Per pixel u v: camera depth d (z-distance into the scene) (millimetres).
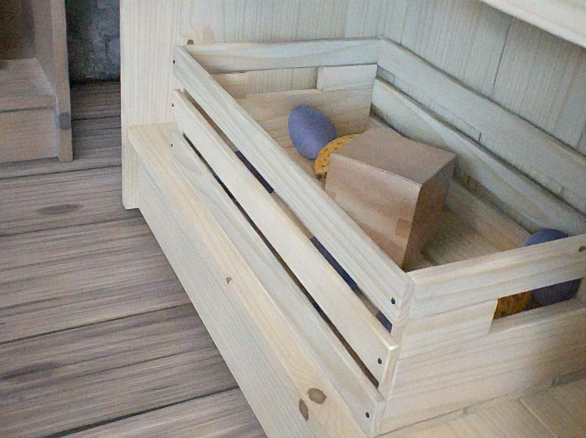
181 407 776
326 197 582
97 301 912
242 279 746
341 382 593
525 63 787
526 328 583
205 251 795
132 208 1106
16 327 855
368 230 762
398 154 768
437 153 784
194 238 825
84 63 1508
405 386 549
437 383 567
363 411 566
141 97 1019
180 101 867
